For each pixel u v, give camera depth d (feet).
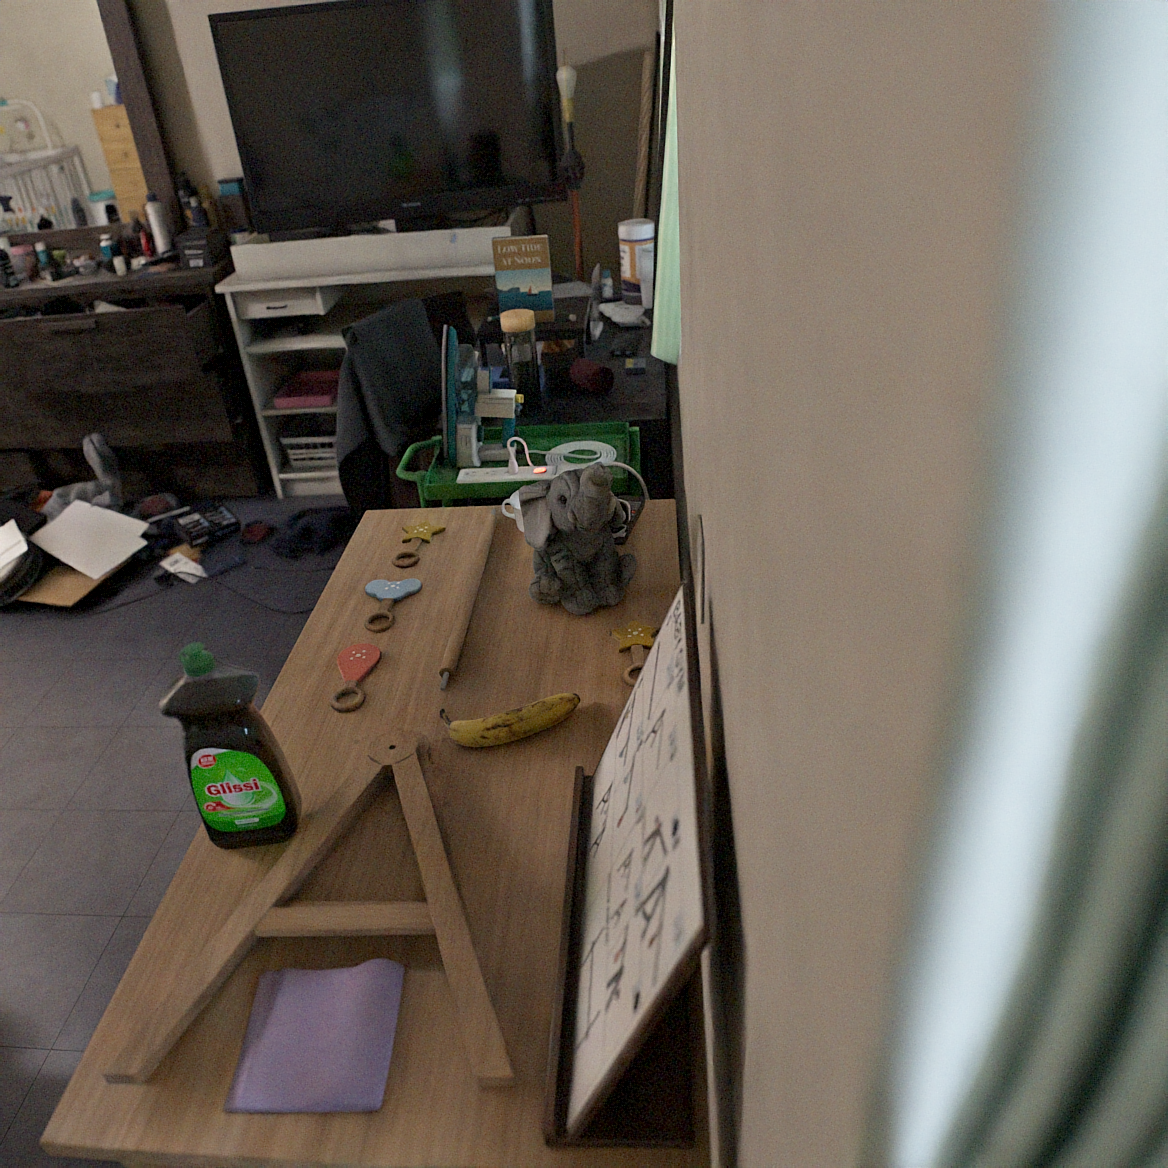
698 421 3.683
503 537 5.491
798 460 1.061
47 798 7.359
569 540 4.658
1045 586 0.490
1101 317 0.412
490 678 4.358
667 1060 2.694
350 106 9.660
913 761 0.597
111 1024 2.937
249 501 11.735
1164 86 0.360
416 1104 2.663
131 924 6.248
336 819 3.496
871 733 0.719
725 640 2.438
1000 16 0.399
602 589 4.769
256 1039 2.843
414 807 3.524
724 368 2.176
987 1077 0.680
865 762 0.744
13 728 8.154
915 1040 0.720
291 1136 2.601
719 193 2.135
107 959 6.013
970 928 0.643
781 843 1.320
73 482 11.751
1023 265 0.402
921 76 0.523
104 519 10.636
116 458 11.275
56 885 6.578
